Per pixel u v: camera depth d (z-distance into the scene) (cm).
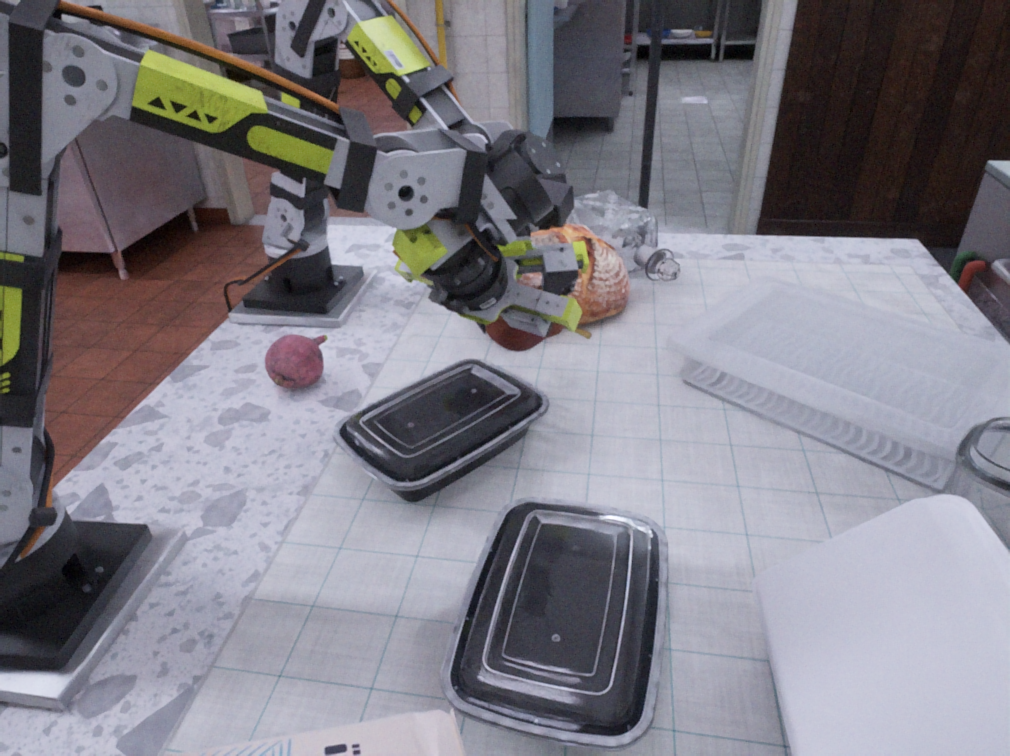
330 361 93.8
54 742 50.4
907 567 42.7
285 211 97.8
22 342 46.2
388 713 51.1
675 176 410.5
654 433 77.6
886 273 109.1
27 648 53.7
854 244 119.4
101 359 256.6
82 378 245.9
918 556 42.6
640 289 107.9
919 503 45.0
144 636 57.8
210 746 49.5
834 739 39.2
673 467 72.6
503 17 293.0
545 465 73.7
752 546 63.1
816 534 64.0
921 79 276.4
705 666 53.2
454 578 61.4
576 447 76.1
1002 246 119.1
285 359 83.7
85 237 299.1
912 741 36.2
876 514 65.8
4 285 43.7
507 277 62.7
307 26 80.6
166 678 54.4
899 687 38.4
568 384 86.5
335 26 79.1
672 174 414.0
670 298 104.9
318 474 74.0
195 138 43.4
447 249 53.8
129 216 310.3
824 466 71.8
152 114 41.9
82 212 292.3
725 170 416.3
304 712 51.4
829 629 43.8
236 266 324.3
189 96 41.9
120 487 73.8
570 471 72.8
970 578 39.5
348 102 628.7
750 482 70.3
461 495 70.4
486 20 294.8
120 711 52.2
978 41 266.1
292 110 49.8
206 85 42.9
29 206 42.6
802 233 317.5
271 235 101.6
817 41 275.8
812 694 41.8
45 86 39.4
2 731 51.3
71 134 41.0
